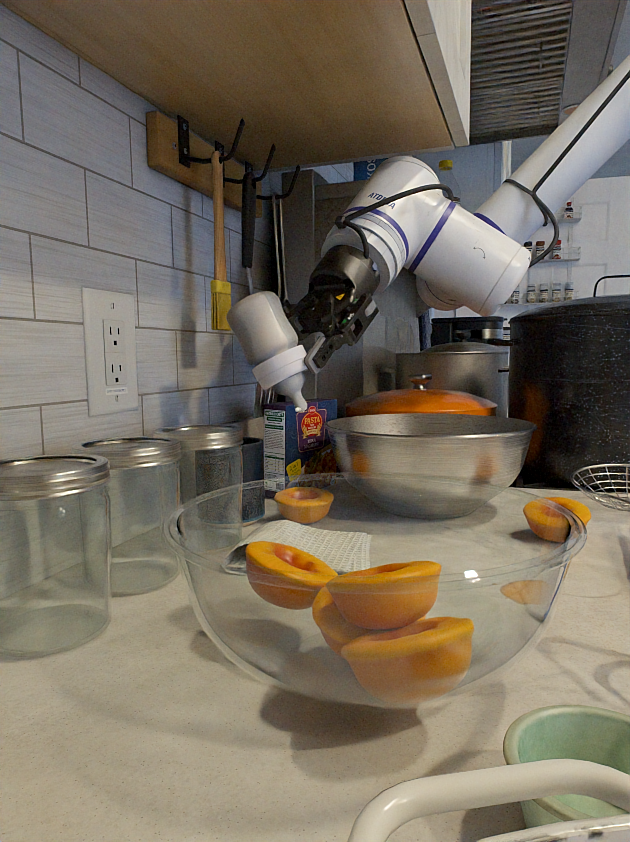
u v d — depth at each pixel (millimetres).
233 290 895
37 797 267
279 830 246
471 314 3472
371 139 815
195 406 800
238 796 265
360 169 948
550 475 896
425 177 759
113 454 472
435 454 635
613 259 3259
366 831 105
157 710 331
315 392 973
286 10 511
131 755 294
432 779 116
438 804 114
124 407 652
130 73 619
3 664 384
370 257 711
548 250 818
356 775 278
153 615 454
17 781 277
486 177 1705
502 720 318
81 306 593
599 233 3266
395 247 713
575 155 848
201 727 315
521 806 239
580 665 373
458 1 760
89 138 598
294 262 961
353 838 104
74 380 586
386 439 647
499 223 864
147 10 508
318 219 942
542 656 385
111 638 418
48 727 317
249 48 572
